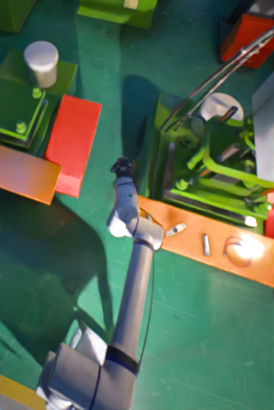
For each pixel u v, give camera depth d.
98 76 3.420
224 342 2.052
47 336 2.067
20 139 1.989
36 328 2.092
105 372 0.947
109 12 3.660
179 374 1.957
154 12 4.082
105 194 2.638
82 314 2.139
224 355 2.013
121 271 2.296
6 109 1.956
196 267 2.313
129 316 1.063
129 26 3.915
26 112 1.943
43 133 2.081
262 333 2.082
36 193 1.781
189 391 1.910
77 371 0.927
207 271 2.298
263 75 3.440
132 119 3.088
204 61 3.562
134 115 3.117
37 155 2.026
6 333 2.075
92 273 2.287
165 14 4.058
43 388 1.270
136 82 3.372
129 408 0.896
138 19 3.602
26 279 2.262
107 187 2.674
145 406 1.870
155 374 1.956
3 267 2.308
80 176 1.955
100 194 2.638
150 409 1.862
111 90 3.305
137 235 1.303
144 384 1.928
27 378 1.942
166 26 3.918
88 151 2.010
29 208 2.565
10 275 2.277
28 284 2.244
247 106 3.189
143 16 3.543
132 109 3.160
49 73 2.448
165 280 2.262
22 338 2.060
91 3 3.637
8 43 3.723
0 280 2.258
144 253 1.231
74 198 2.616
